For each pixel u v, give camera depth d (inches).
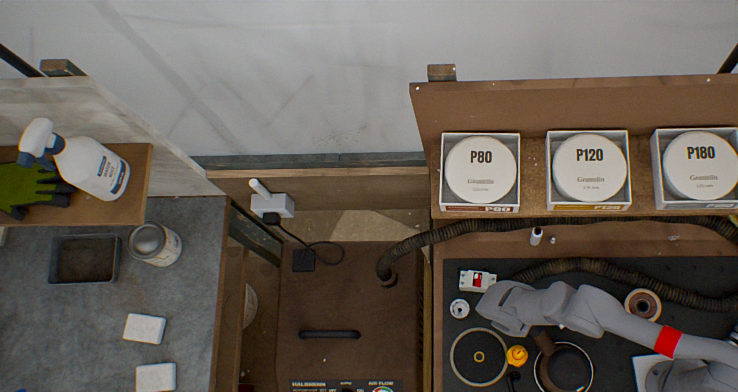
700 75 44.75
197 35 70.67
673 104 47.58
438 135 53.50
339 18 67.23
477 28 68.78
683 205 50.14
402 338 75.13
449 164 51.46
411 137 97.54
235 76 79.57
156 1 64.69
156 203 69.98
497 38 70.63
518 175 50.95
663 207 50.76
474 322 64.11
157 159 59.44
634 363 61.40
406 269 77.18
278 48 73.08
